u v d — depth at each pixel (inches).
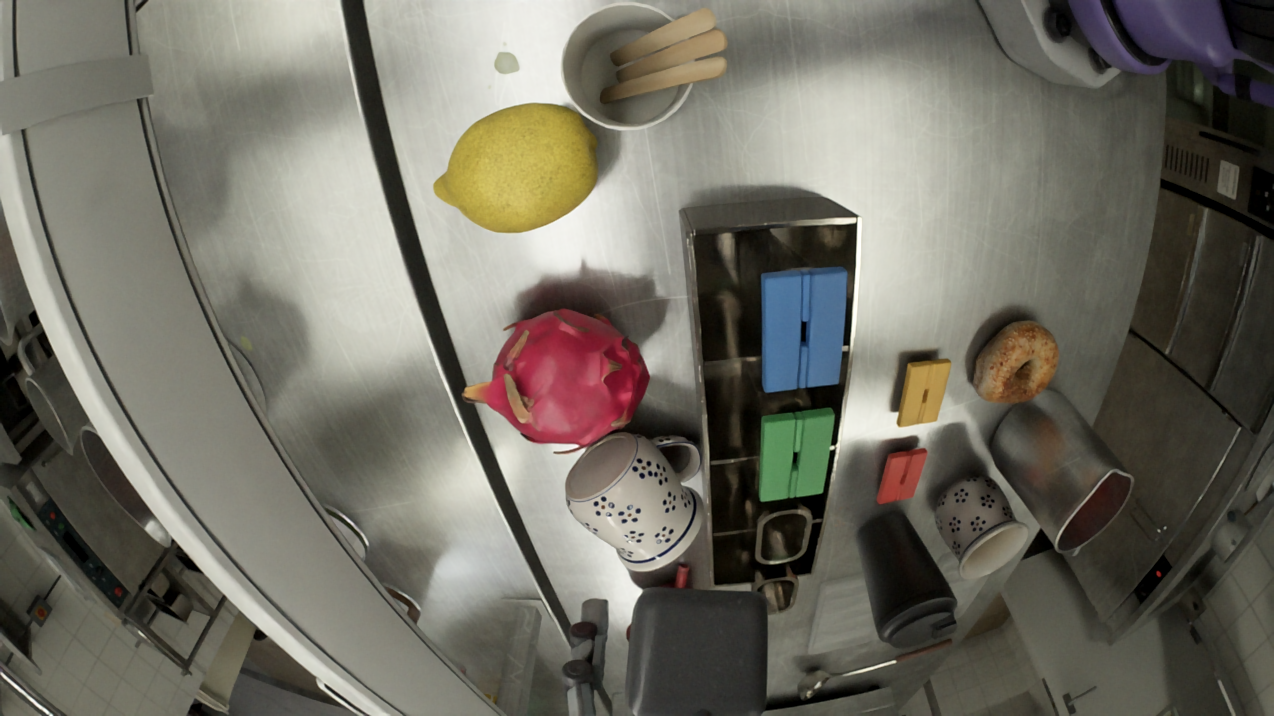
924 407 14.08
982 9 7.88
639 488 12.98
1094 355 13.16
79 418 12.12
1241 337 20.47
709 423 14.57
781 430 9.87
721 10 9.03
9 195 2.21
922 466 15.44
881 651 25.40
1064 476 11.32
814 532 15.45
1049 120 9.14
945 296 12.53
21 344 9.49
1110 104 8.24
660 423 15.40
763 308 8.54
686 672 2.63
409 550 20.11
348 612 9.04
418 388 15.06
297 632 7.26
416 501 18.12
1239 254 19.25
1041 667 45.04
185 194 11.23
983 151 10.07
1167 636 34.50
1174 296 31.33
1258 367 17.93
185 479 5.52
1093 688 35.82
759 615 2.86
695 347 11.66
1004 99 9.15
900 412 14.32
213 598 83.82
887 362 13.86
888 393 14.48
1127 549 39.37
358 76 9.99
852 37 9.03
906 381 13.71
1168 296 32.43
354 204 11.78
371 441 16.49
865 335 13.40
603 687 30.46
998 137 9.77
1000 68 8.69
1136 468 39.56
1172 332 31.81
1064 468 11.43
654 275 12.76
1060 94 8.61
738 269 12.40
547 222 10.09
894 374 14.08
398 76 9.94
